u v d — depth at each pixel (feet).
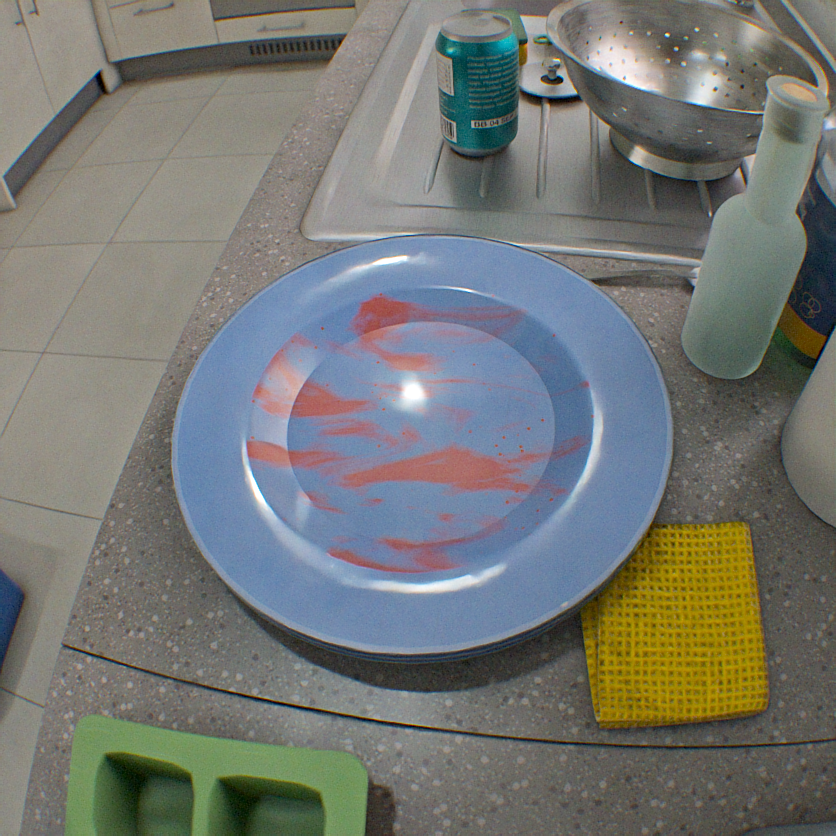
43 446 5.047
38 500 4.748
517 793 0.927
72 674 1.054
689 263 1.543
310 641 1.015
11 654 4.000
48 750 0.963
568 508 1.090
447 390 1.292
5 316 6.024
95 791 0.816
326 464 1.213
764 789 0.879
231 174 7.010
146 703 1.027
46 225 6.867
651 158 1.771
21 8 6.128
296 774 0.843
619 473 1.113
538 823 0.895
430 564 1.057
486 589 1.014
